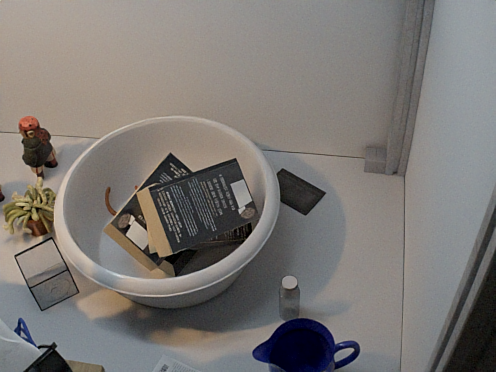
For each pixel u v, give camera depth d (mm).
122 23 1190
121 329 1156
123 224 1125
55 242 1277
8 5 1189
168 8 1151
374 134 1309
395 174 1333
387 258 1215
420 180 1073
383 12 1089
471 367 499
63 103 1372
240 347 1124
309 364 1093
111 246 1261
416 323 958
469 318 427
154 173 1176
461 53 754
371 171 1334
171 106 1335
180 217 1067
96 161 1239
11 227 1235
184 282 1042
